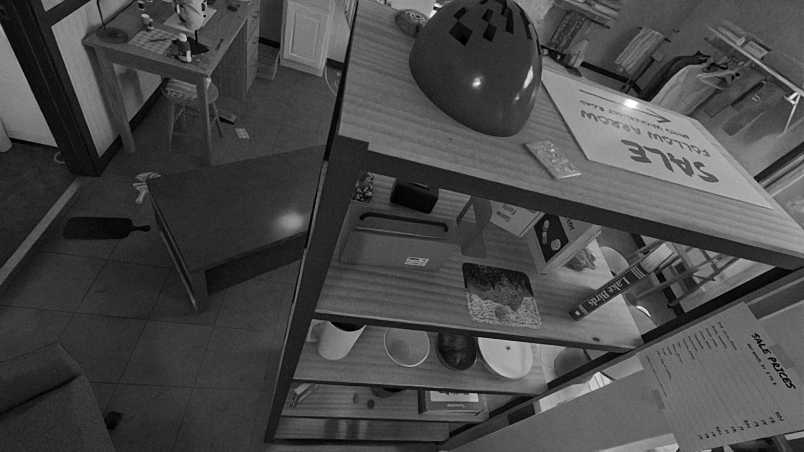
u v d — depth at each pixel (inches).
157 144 99.06
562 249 35.94
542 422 46.17
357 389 56.86
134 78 94.87
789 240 25.18
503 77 18.45
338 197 18.51
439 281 33.62
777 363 25.60
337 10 139.95
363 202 36.73
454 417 59.21
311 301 26.62
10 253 70.60
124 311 70.94
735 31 117.55
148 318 71.58
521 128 21.62
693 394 30.27
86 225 78.51
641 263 30.56
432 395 56.71
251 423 66.45
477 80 18.57
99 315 69.09
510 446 51.17
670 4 143.43
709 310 32.47
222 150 105.59
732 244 23.47
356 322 29.83
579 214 20.51
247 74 116.38
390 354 44.11
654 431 32.77
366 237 28.69
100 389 62.25
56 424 41.76
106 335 67.45
